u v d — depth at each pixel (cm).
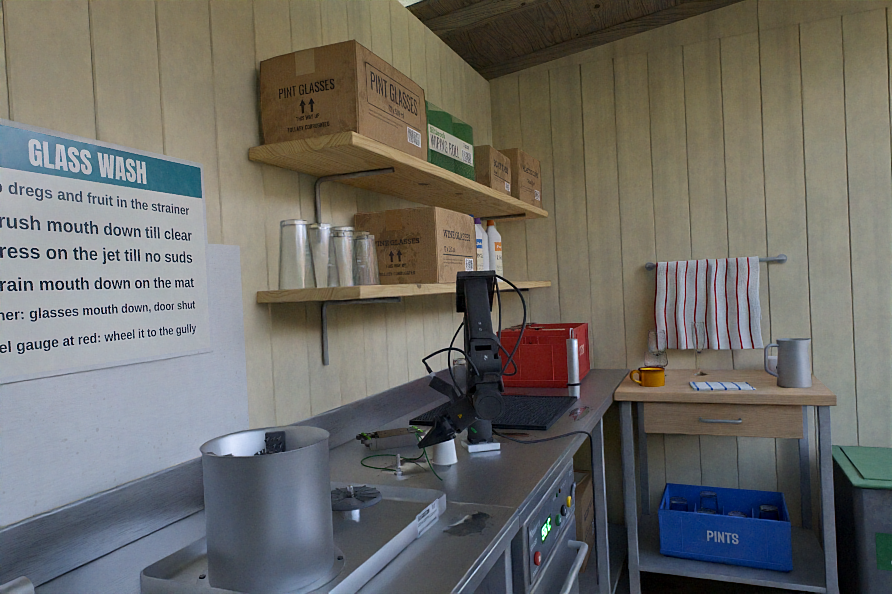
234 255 135.2
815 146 255.9
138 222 111.8
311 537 86.7
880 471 212.3
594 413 193.7
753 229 265.4
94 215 103.8
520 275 304.5
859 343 252.4
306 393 157.9
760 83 263.2
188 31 126.1
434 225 169.6
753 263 257.6
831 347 256.1
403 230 172.9
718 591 261.6
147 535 110.3
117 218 107.8
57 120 99.7
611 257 287.9
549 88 296.9
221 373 130.2
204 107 129.3
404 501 119.0
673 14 276.0
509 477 133.0
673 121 276.0
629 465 230.9
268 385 144.4
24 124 93.8
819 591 209.2
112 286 106.4
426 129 168.1
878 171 248.1
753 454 268.2
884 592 202.7
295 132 138.9
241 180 138.8
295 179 157.2
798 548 239.0
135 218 111.2
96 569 97.3
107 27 108.8
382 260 175.5
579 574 241.1
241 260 137.7
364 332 185.8
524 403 210.1
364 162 148.9
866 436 252.5
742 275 258.7
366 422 181.7
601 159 288.2
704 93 270.9
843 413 255.3
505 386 251.3
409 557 95.7
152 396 113.9
